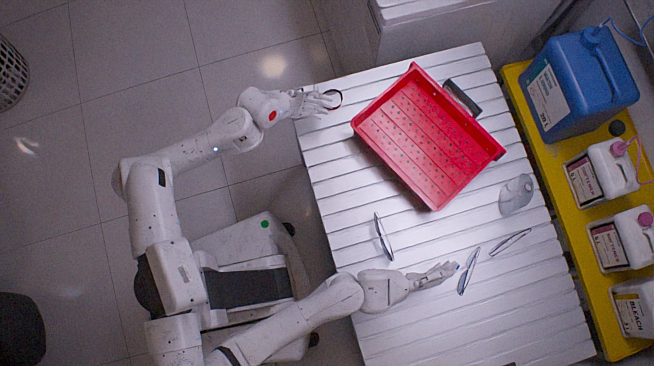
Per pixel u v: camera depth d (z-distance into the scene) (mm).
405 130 1465
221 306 1352
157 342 879
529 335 1360
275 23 2429
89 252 2187
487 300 1396
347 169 1474
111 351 2088
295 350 1724
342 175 1482
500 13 1543
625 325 1613
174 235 945
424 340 1374
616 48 1543
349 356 2077
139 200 939
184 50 2403
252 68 2375
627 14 1655
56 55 2413
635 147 1810
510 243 1419
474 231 1428
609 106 1504
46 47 2426
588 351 1345
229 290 1438
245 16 2440
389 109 1480
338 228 1435
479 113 1438
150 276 873
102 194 2246
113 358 2081
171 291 828
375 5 1438
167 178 993
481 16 1530
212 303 1326
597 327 1657
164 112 2332
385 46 1556
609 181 1532
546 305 1377
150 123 2320
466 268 1417
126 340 2099
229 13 2446
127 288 2149
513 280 1395
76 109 2343
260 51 2395
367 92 1527
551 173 1791
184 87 2359
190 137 1232
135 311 2127
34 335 2002
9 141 2313
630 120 1819
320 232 2196
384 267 1409
